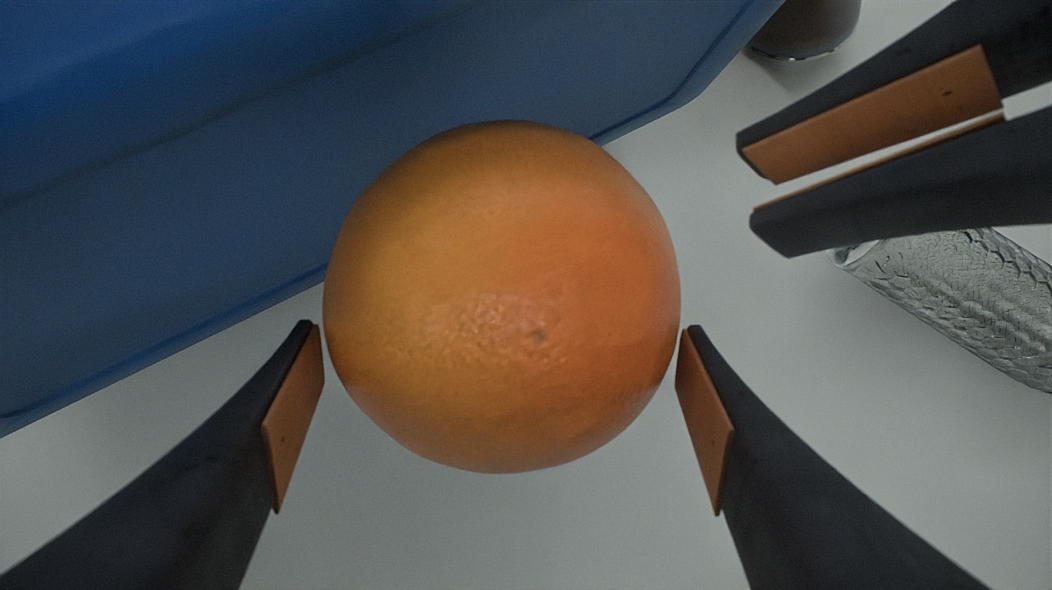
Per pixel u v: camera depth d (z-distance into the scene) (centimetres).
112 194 14.7
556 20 17.7
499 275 13.1
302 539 37.1
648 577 37.3
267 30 11.9
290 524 37.3
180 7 11.1
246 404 13.1
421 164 14.4
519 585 36.9
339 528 37.4
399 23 13.7
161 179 15.1
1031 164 10.4
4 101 10.7
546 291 13.2
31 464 37.6
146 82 11.5
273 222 21.0
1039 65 11.8
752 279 42.5
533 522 37.9
